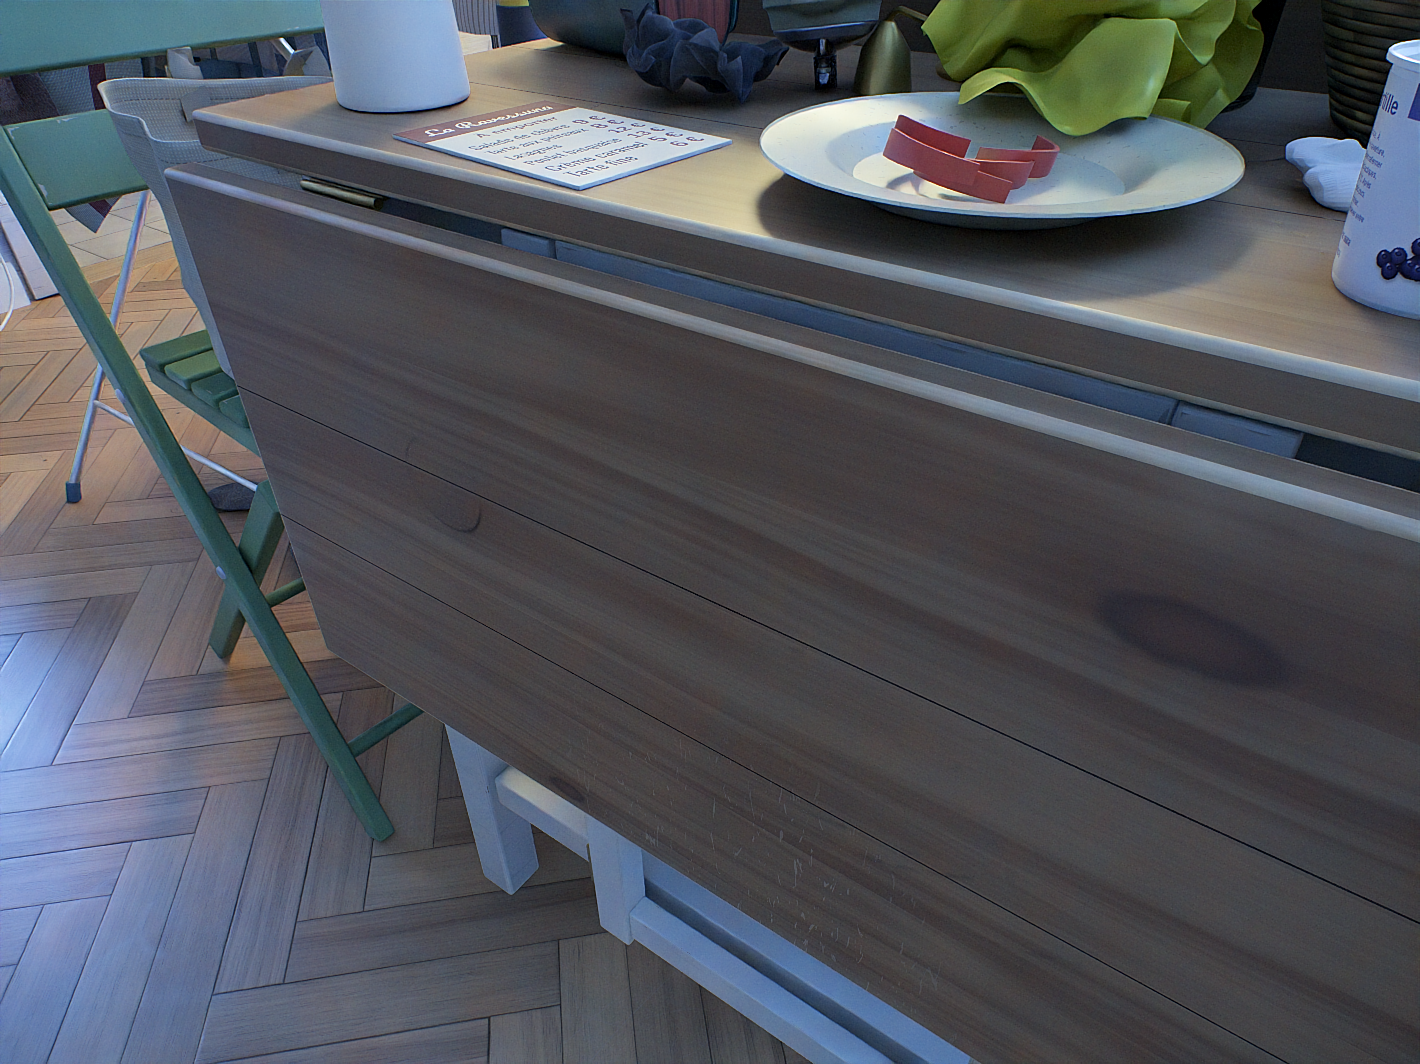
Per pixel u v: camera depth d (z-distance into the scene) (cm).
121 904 95.1
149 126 76.0
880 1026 67.4
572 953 90.5
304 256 48.7
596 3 60.9
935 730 38.6
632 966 89.4
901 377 31.5
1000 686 35.3
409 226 44.5
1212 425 29.5
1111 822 35.4
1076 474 29.3
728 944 74.5
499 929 92.6
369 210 46.5
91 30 85.1
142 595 134.6
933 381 31.2
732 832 52.0
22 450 167.5
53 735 113.4
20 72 81.8
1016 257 33.1
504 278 40.4
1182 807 33.2
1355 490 25.8
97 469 162.1
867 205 38.0
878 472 33.7
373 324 48.0
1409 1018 31.9
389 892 96.0
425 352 46.6
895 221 36.4
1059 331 30.0
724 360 35.4
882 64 53.2
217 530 89.7
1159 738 32.3
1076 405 29.8
